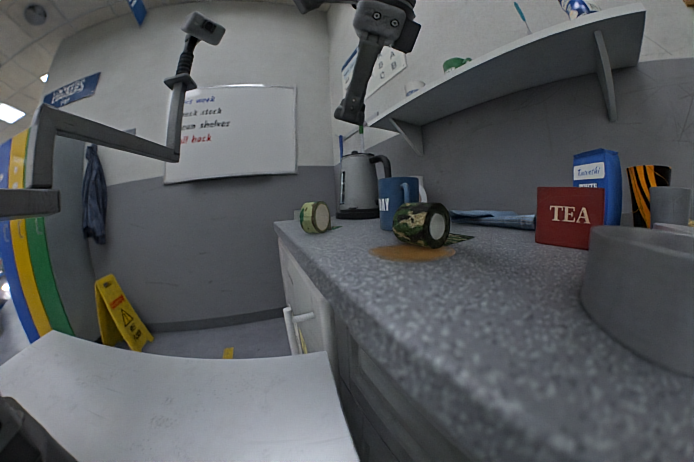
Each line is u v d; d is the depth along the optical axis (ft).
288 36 4.175
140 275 3.344
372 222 1.651
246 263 4.615
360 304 0.338
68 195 1.756
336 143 5.021
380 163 3.358
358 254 0.655
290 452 0.264
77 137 0.258
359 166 1.968
